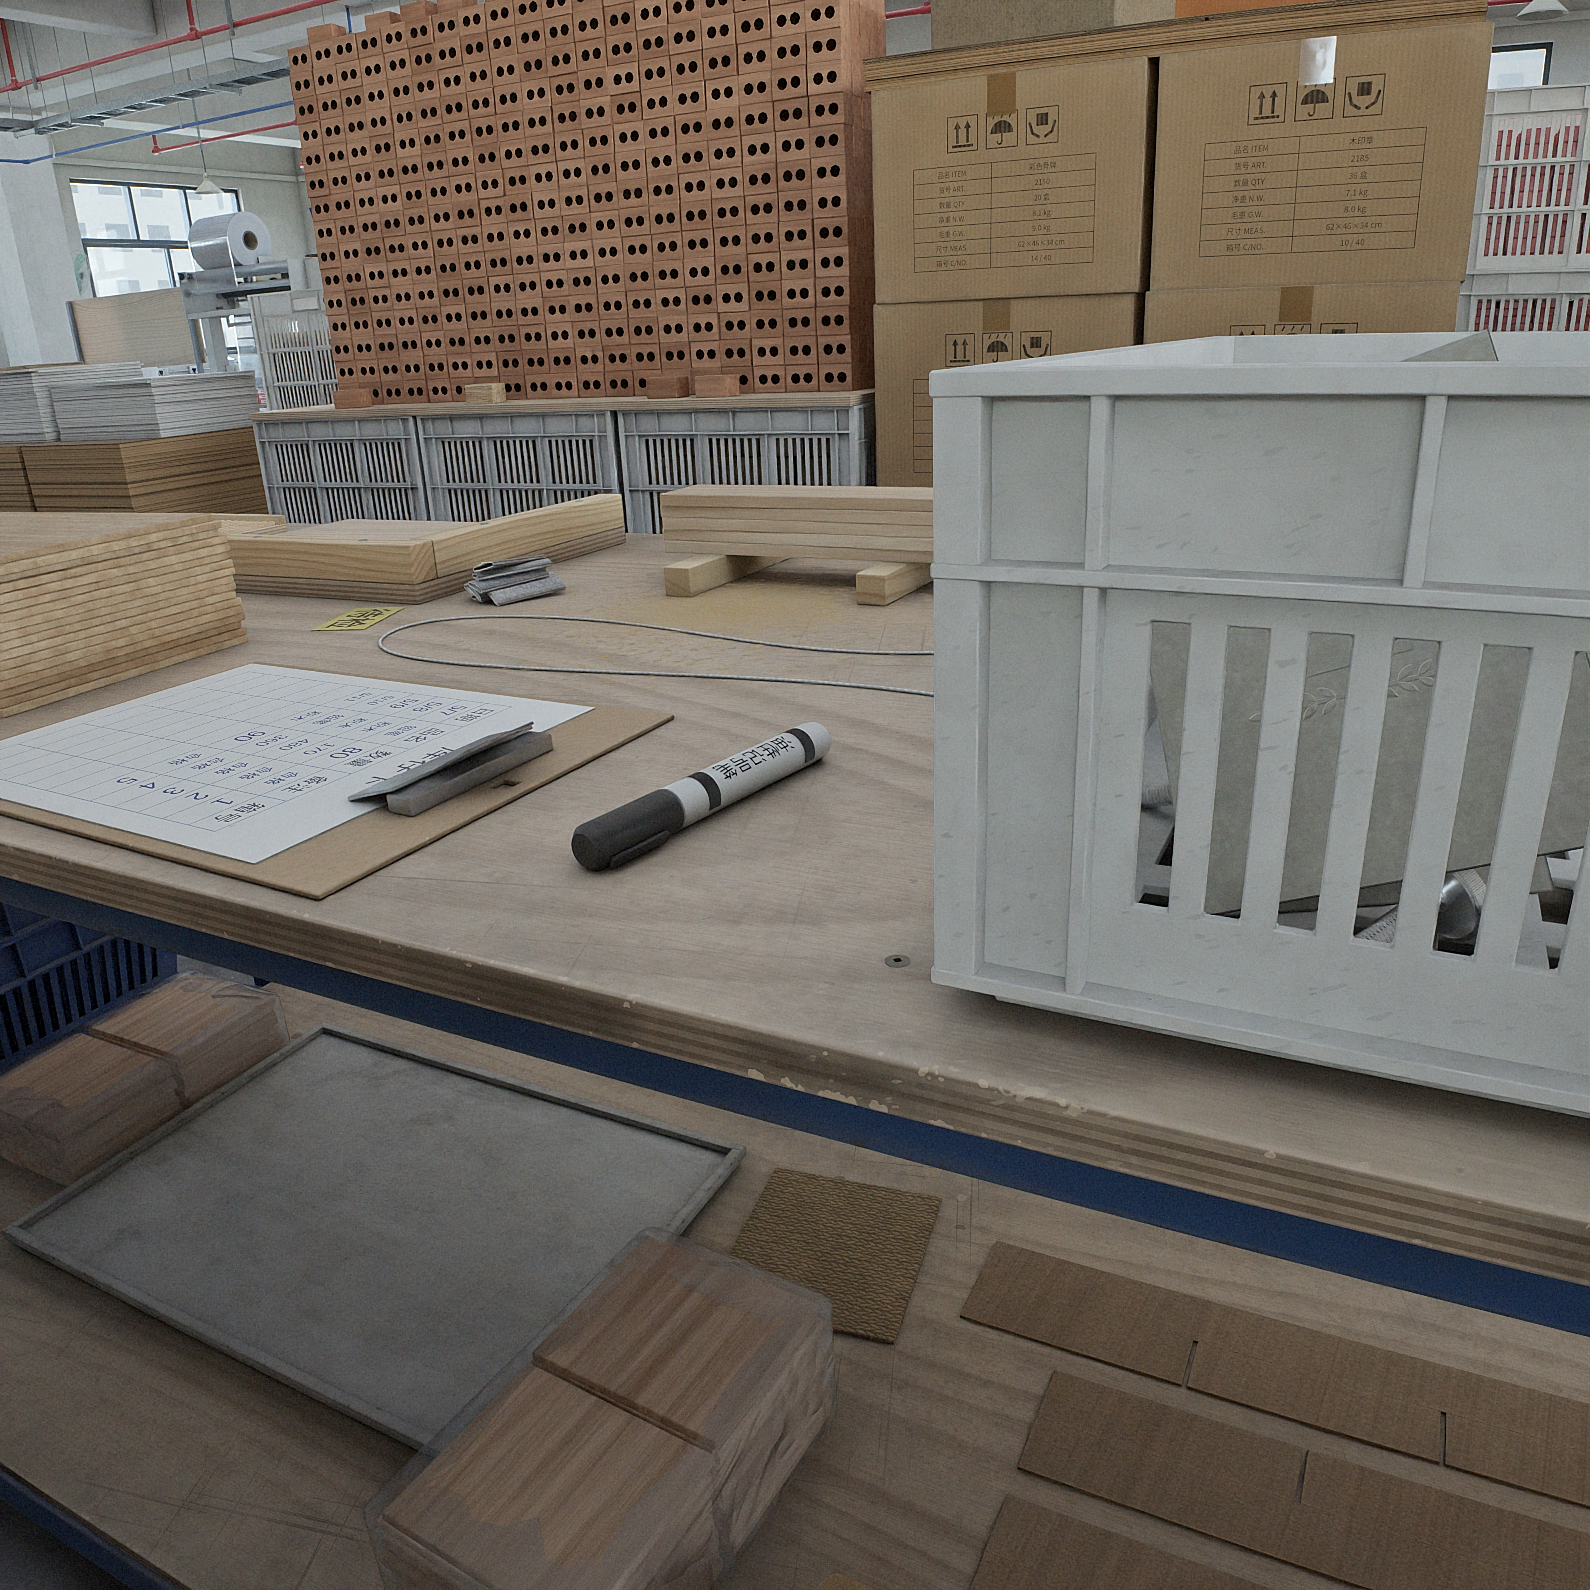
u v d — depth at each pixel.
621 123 2.320
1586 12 8.541
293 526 1.363
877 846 0.445
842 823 0.467
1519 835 0.258
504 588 0.893
